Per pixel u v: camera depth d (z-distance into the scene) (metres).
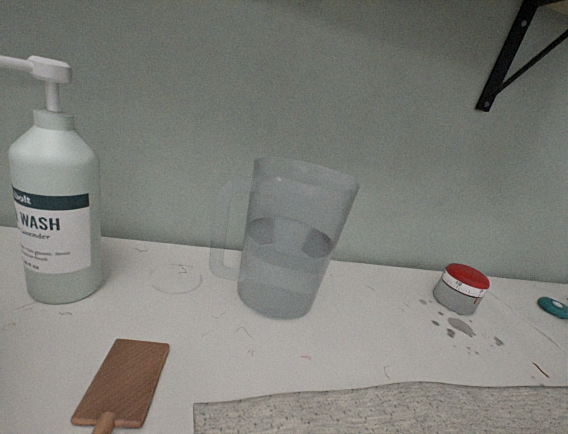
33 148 0.239
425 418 0.265
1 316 0.271
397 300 0.444
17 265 0.336
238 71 0.388
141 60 0.365
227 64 0.383
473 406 0.289
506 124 0.490
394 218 0.531
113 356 0.249
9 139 0.376
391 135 0.463
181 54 0.369
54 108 0.249
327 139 0.448
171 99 0.389
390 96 0.437
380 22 0.393
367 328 0.369
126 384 0.230
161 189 0.436
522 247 0.619
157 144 0.409
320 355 0.312
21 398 0.213
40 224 0.258
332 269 0.487
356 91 0.426
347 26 0.389
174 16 0.352
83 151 0.262
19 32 0.334
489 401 0.299
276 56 0.389
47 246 0.268
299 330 0.340
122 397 0.221
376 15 0.389
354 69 0.413
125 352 0.255
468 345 0.383
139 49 0.360
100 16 0.340
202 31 0.363
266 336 0.320
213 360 0.278
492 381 0.333
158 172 0.425
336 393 0.268
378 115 0.446
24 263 0.281
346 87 0.421
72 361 0.247
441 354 0.355
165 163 0.421
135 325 0.295
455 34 0.416
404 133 0.466
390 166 0.486
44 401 0.215
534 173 0.543
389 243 0.553
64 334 0.268
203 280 0.385
